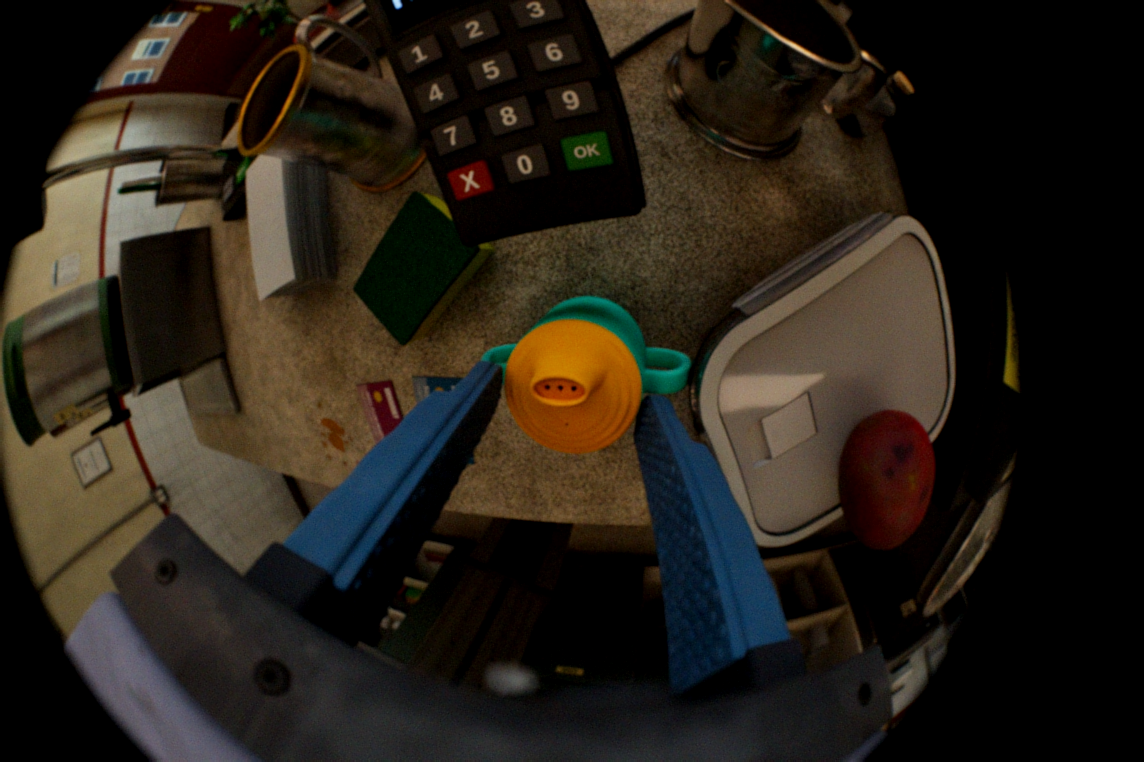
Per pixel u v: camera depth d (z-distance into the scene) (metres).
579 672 0.843
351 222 0.256
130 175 0.679
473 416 0.108
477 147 0.103
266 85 0.104
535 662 0.923
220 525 1.652
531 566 0.682
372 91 0.137
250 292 0.352
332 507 0.055
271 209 0.218
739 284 0.169
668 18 0.099
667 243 0.179
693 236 0.171
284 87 0.118
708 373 0.133
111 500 0.797
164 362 0.312
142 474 1.101
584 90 0.076
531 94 0.083
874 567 0.593
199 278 0.364
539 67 0.072
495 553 0.697
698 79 0.098
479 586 0.612
